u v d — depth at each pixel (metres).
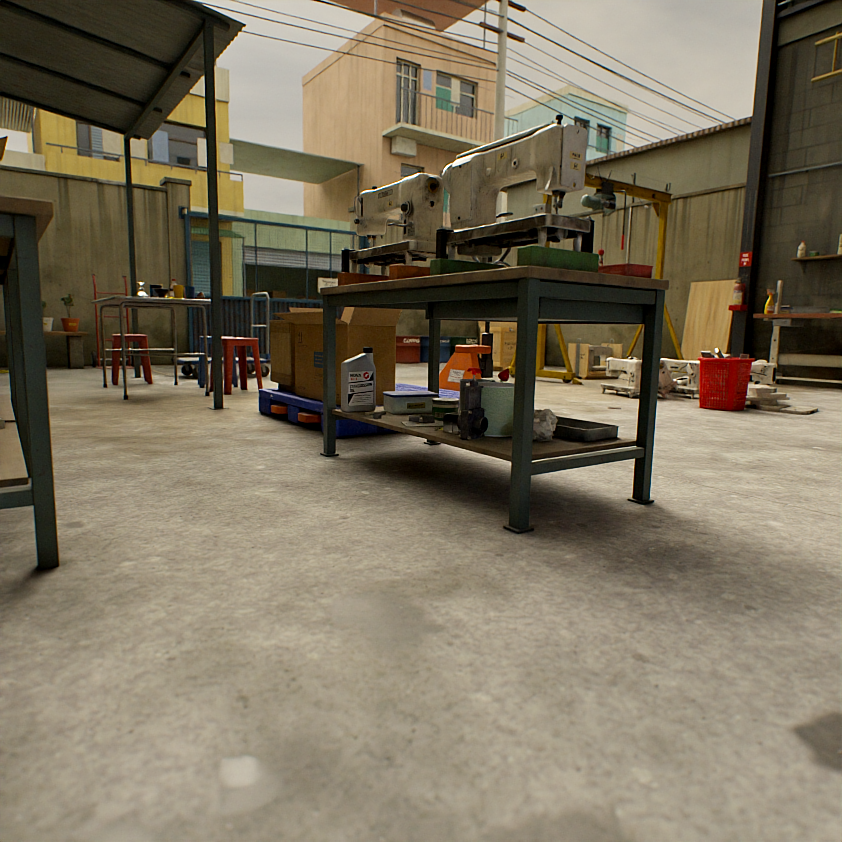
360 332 3.026
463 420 1.889
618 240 8.754
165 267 8.237
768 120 6.926
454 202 1.952
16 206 1.210
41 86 5.149
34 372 1.280
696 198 7.756
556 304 1.679
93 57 4.487
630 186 7.348
